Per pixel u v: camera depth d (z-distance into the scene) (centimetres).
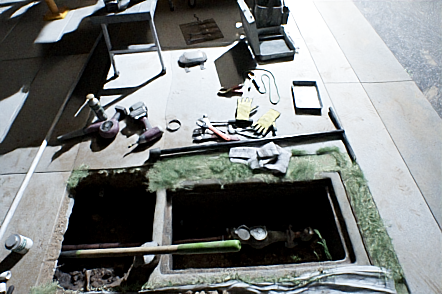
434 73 184.8
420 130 154.8
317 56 200.0
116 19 158.4
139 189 151.8
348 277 108.0
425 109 164.5
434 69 187.4
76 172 147.2
